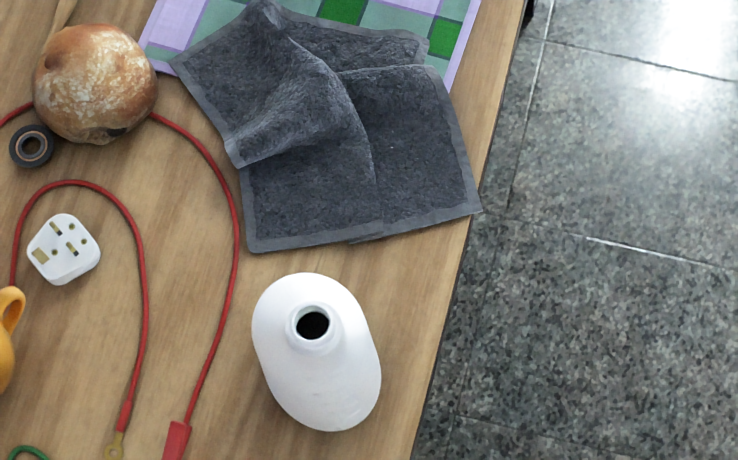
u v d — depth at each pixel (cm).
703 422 174.3
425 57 98.4
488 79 99.6
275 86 97.9
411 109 96.6
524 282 182.9
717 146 189.0
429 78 96.4
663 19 197.1
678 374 176.9
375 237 94.7
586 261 183.6
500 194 187.9
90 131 96.6
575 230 185.3
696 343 178.4
